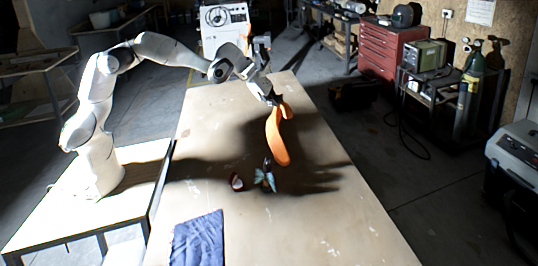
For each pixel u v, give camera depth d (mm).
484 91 1979
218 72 845
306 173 967
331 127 2215
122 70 777
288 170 984
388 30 2441
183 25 6156
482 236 1316
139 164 1016
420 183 1637
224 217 812
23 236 758
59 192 903
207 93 1593
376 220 784
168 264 688
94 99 820
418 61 2048
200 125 1280
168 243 743
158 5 6302
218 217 809
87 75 807
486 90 1963
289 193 887
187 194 899
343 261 681
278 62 3680
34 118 2104
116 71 764
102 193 877
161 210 844
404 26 2429
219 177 965
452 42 2219
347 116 2360
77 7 3120
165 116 2474
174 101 2739
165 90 2988
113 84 872
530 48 1652
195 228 778
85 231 769
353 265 672
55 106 2101
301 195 877
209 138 1182
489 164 1435
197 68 943
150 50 812
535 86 1644
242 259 695
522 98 1724
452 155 1854
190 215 823
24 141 2192
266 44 2561
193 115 1367
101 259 1281
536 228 1239
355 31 3860
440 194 1556
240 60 891
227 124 1279
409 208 1477
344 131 2157
